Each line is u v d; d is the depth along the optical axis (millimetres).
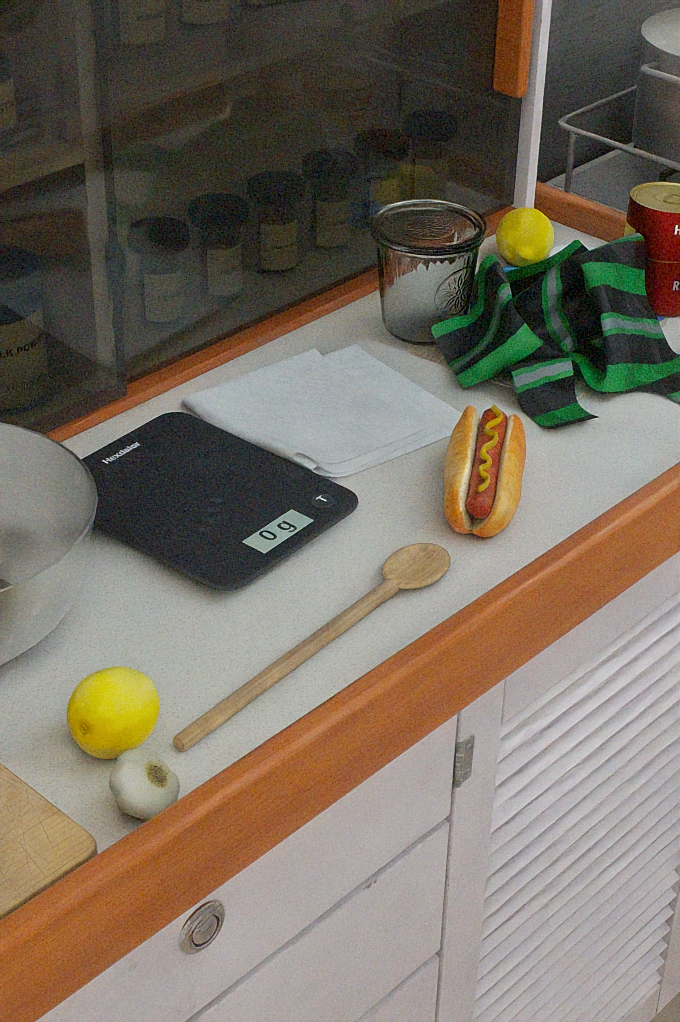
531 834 1524
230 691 1232
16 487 1330
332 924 1308
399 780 1293
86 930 1035
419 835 1355
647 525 1381
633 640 1532
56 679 1239
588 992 1787
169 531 1363
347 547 1380
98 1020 1124
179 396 1570
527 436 1523
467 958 1520
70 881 1025
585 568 1331
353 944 1347
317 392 1571
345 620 1282
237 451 1461
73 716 1142
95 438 1508
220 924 1178
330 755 1163
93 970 1058
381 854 1320
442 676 1233
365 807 1272
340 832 1259
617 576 1379
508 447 1425
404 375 1608
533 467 1482
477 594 1331
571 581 1322
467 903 1473
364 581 1343
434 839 1377
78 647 1270
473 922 1498
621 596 1450
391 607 1316
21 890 1051
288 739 1132
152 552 1341
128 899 1055
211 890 1121
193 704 1219
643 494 1378
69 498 1294
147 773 1111
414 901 1396
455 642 1227
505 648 1287
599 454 1501
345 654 1268
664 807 1744
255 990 1262
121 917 1057
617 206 1963
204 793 1089
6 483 1332
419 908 1408
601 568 1352
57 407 1550
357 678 1246
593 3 2146
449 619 1241
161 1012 1177
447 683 1243
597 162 2068
